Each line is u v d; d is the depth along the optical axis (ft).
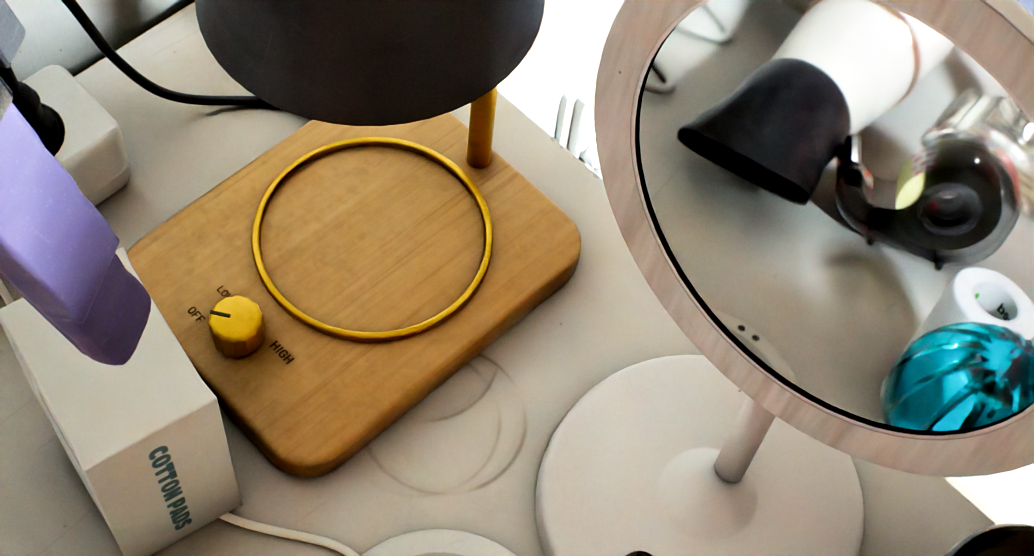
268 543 1.814
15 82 1.857
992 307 1.236
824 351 1.418
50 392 1.548
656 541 1.795
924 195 1.221
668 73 1.352
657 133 1.409
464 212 2.040
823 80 1.228
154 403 1.552
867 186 1.261
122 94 2.175
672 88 1.360
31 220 1.030
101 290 1.197
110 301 1.220
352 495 1.858
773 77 1.265
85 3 2.240
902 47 1.150
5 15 0.898
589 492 1.829
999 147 1.138
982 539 1.595
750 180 1.357
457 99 1.481
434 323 1.931
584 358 1.990
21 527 1.797
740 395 1.919
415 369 1.903
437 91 1.460
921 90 1.161
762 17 1.235
